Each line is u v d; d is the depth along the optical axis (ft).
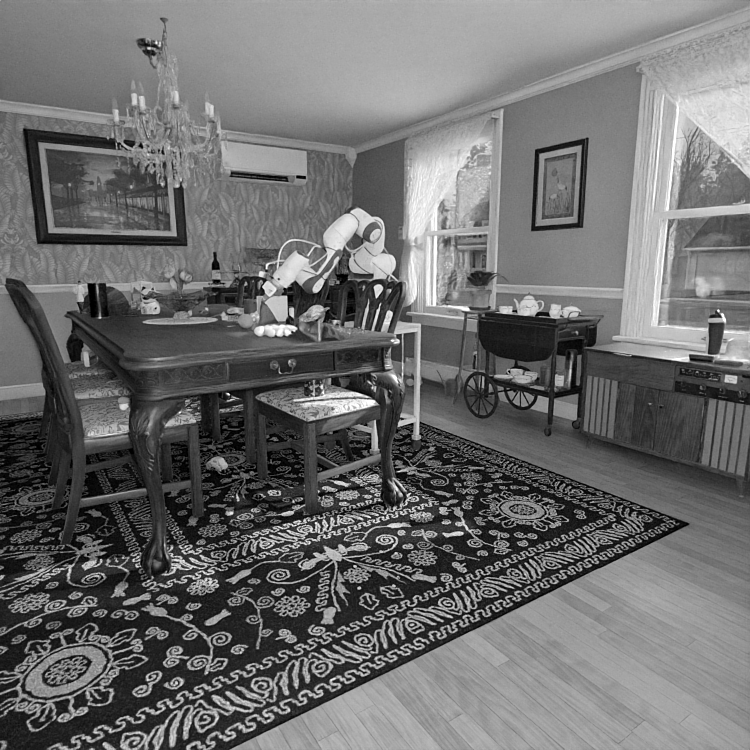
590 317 10.868
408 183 16.041
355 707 4.419
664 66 9.719
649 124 10.375
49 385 9.108
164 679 4.703
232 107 14.133
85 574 6.310
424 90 12.807
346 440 9.812
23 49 10.322
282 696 4.513
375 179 18.175
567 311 11.372
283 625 5.405
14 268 14.333
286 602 5.774
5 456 10.246
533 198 12.751
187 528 7.410
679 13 8.923
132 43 10.059
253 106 14.050
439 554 6.725
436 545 6.941
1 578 6.234
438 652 5.045
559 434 11.534
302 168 17.490
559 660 4.938
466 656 4.992
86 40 9.920
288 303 17.124
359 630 5.327
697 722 4.265
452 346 15.872
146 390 5.958
